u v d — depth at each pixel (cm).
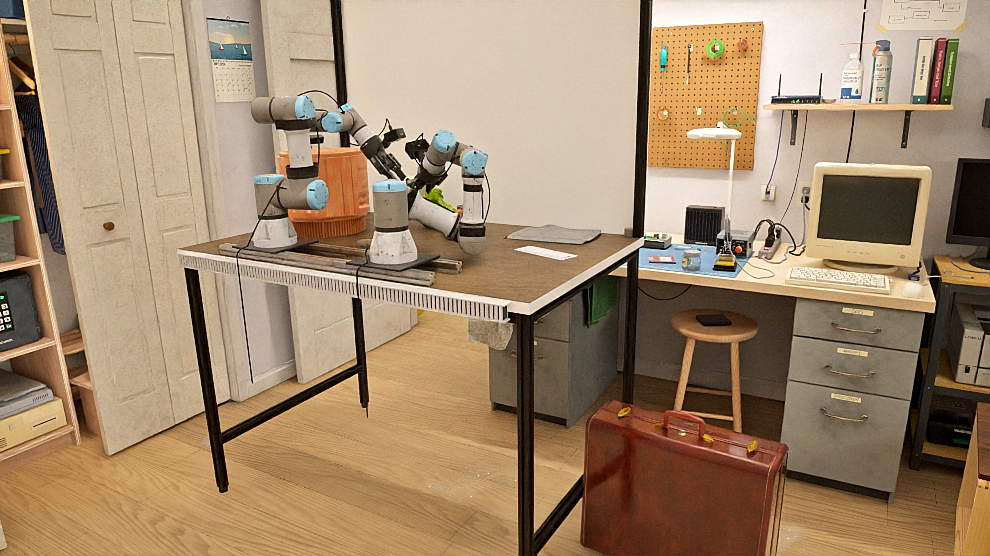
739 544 170.2
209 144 276.0
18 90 262.1
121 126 246.5
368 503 227.2
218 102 278.9
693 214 274.7
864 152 259.7
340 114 201.6
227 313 295.1
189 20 262.8
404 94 252.2
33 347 248.2
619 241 210.6
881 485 218.0
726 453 170.7
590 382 292.9
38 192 245.3
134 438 265.6
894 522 210.1
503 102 231.8
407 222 173.6
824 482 231.0
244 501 228.9
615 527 191.6
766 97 272.7
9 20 241.9
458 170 247.9
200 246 214.3
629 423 187.8
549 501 226.8
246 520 218.3
